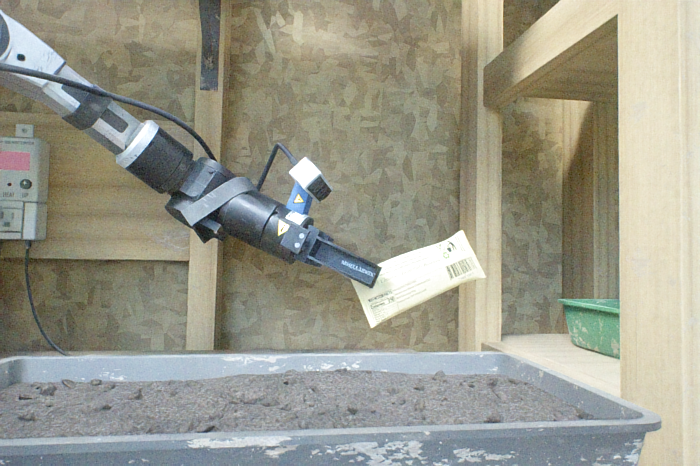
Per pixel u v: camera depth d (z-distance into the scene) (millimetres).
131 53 782
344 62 834
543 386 359
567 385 332
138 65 783
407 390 347
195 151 704
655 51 375
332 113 827
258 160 805
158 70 787
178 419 282
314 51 827
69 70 481
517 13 886
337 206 821
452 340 840
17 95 754
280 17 821
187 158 545
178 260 717
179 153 539
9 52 437
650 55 380
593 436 251
